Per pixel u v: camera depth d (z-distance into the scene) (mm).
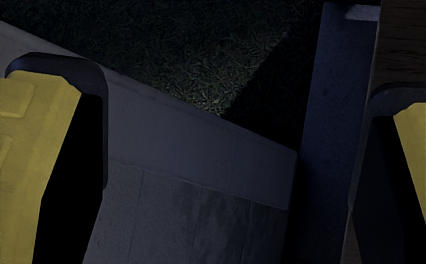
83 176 133
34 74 139
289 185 1528
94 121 136
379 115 140
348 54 1555
